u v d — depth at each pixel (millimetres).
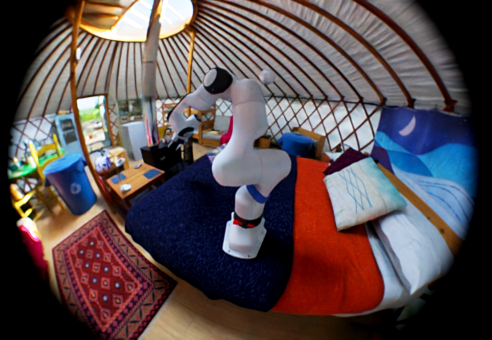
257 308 253
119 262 523
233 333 298
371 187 466
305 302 229
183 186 770
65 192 522
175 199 648
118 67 1598
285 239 467
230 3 749
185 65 2573
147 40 794
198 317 370
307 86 2085
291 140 1867
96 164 879
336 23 474
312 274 309
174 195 677
